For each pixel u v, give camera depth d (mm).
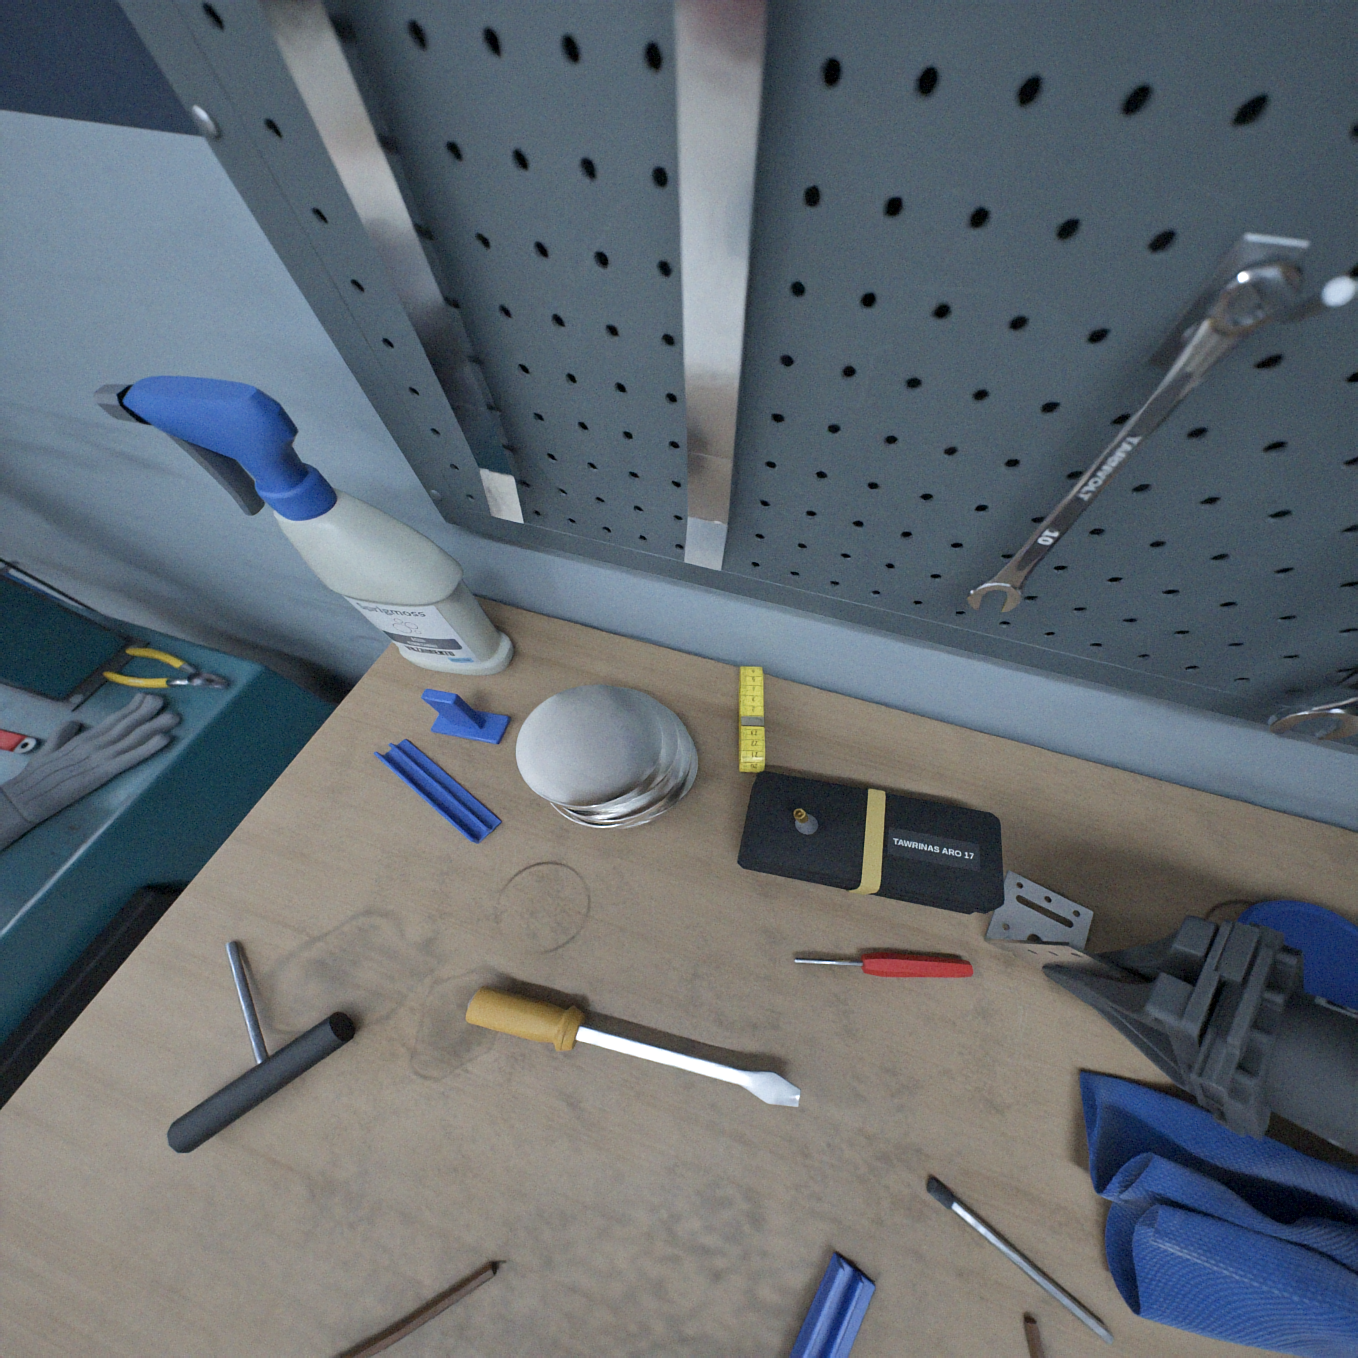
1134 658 282
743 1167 288
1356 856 376
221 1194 281
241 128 185
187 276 270
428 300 203
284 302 266
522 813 388
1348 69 109
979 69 124
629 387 229
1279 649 247
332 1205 279
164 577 783
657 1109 301
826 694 441
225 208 230
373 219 182
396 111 166
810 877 339
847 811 348
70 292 307
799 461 236
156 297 289
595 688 363
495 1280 266
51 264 292
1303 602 221
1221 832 384
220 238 244
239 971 328
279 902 355
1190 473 189
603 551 346
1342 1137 190
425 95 160
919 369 186
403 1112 299
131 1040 315
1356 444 166
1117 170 131
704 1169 288
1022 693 370
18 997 607
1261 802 400
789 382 205
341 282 227
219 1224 275
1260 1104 207
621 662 456
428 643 400
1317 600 218
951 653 354
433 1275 266
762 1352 254
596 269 190
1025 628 287
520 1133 295
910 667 384
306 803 390
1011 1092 306
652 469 268
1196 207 132
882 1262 270
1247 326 137
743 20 118
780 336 191
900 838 339
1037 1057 314
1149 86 127
